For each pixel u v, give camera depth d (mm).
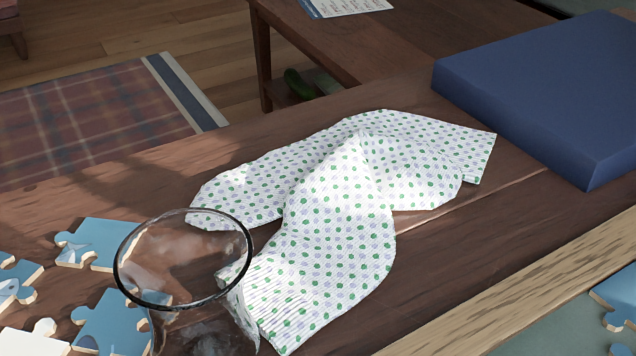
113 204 379
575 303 304
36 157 1614
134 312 303
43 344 288
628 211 352
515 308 294
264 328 285
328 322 297
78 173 406
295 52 2130
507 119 424
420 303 311
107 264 331
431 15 1308
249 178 385
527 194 382
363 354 286
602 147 377
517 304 296
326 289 308
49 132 1714
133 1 2547
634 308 296
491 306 296
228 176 386
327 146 413
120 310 304
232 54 2122
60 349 286
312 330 292
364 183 353
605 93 432
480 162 397
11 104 1845
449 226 359
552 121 402
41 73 2021
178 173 405
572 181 389
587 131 392
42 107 1828
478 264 333
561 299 299
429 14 1312
